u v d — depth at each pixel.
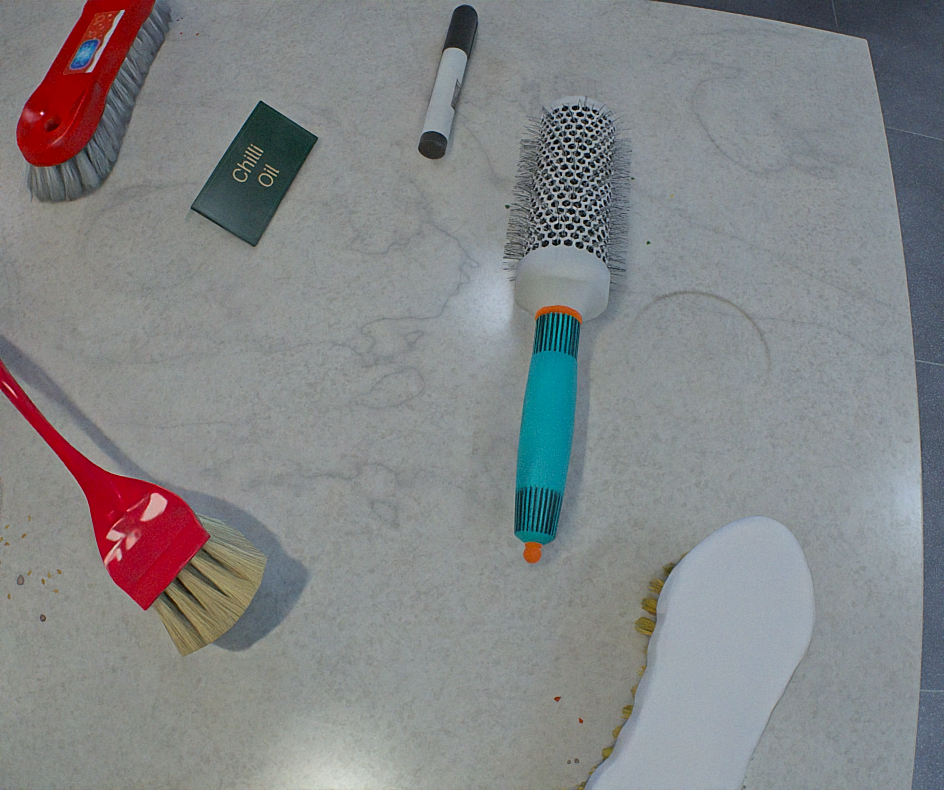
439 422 0.393
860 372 0.397
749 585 0.296
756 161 0.459
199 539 0.303
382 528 0.371
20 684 0.339
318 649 0.347
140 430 0.396
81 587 0.360
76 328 0.424
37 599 0.358
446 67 0.475
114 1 0.494
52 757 0.324
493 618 0.351
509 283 0.426
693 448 0.383
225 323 0.421
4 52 0.541
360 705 0.336
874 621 0.342
